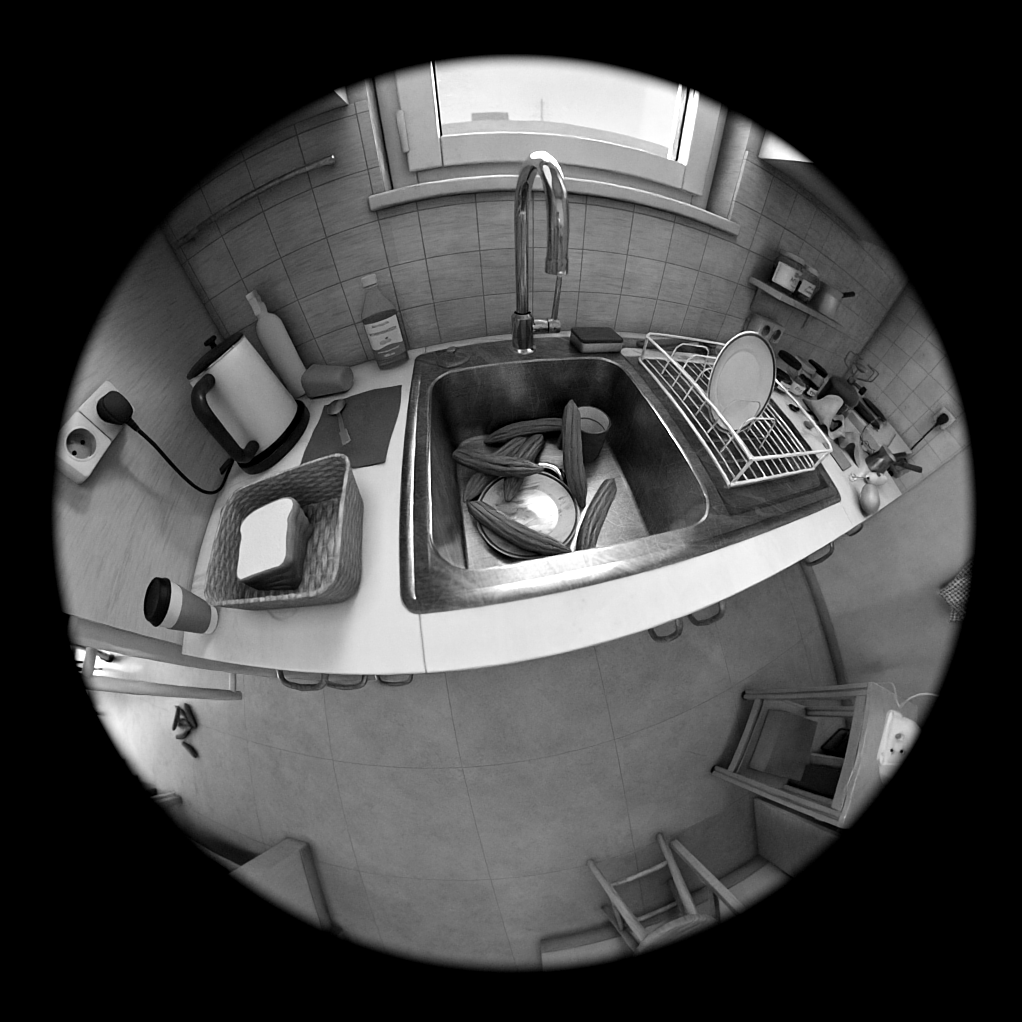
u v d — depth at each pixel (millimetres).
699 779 681
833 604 868
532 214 319
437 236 333
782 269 304
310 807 606
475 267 403
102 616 99
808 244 260
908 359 313
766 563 276
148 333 152
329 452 386
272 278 287
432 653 249
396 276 383
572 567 288
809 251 275
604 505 488
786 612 1009
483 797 728
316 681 944
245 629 245
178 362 231
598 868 485
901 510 484
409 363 504
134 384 153
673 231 332
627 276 439
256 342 380
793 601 1031
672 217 305
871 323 385
